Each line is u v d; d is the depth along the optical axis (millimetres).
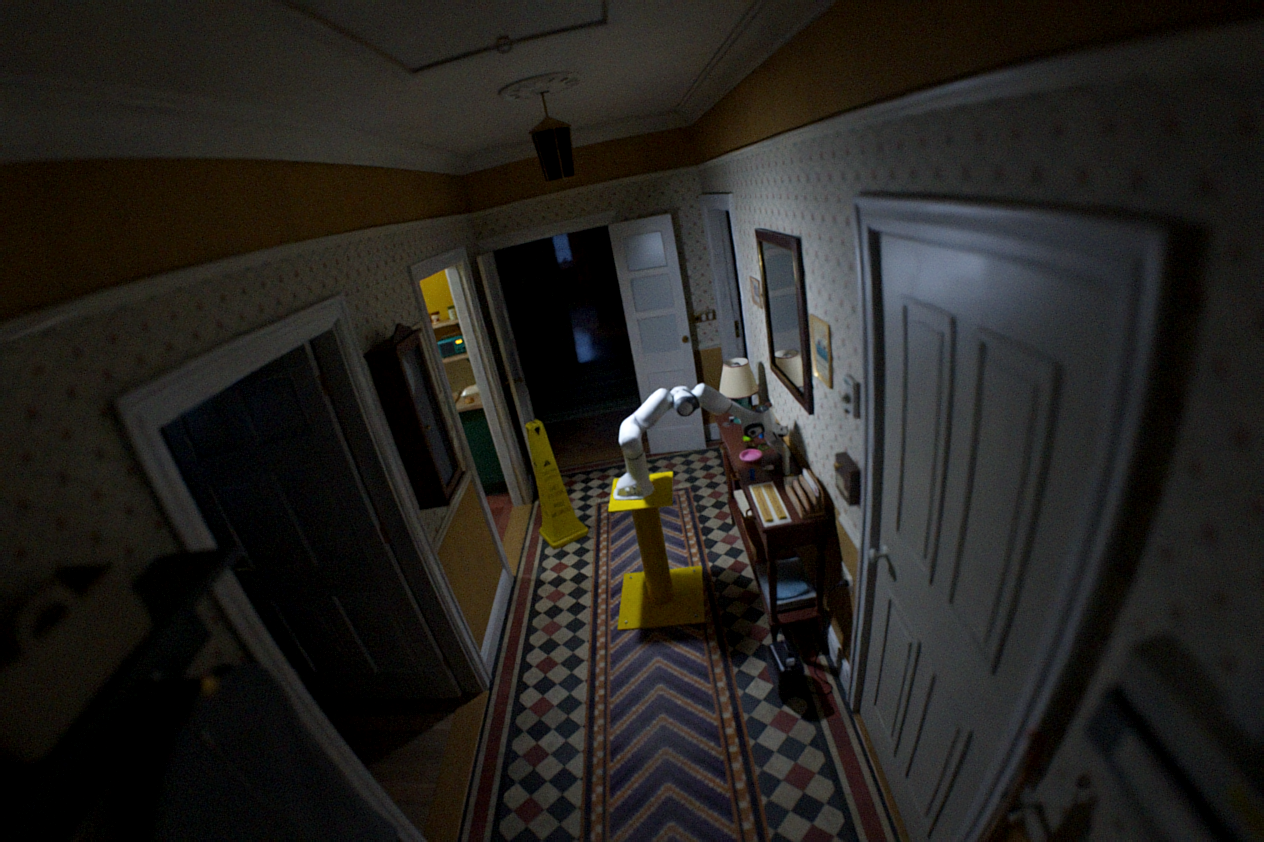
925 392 1302
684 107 3534
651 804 2056
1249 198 354
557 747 2420
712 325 4632
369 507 2296
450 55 1519
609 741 2398
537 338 9141
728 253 4290
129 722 811
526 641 3144
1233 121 343
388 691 2819
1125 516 642
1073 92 571
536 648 3076
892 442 1579
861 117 1252
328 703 2873
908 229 1169
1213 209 406
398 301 2640
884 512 1724
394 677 2759
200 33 808
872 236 1397
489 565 3361
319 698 2918
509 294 8827
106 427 925
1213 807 382
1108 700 575
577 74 2129
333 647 2699
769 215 2427
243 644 1215
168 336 1140
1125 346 589
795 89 1680
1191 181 426
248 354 1434
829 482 2305
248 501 2314
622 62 2105
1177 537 542
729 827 1887
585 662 2908
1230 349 426
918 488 1430
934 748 1425
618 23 1525
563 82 2166
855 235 1475
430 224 3214
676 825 1945
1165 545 566
